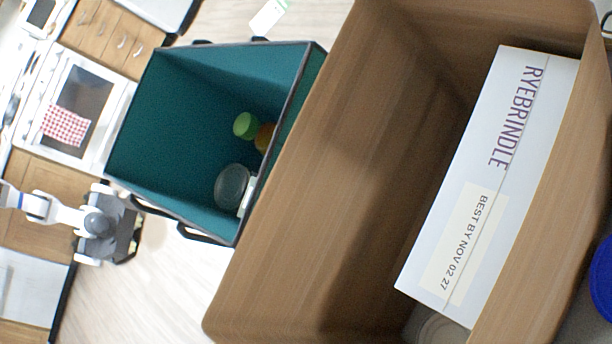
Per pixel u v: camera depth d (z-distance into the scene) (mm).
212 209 723
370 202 436
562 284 356
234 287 348
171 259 2496
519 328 287
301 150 355
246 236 341
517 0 266
